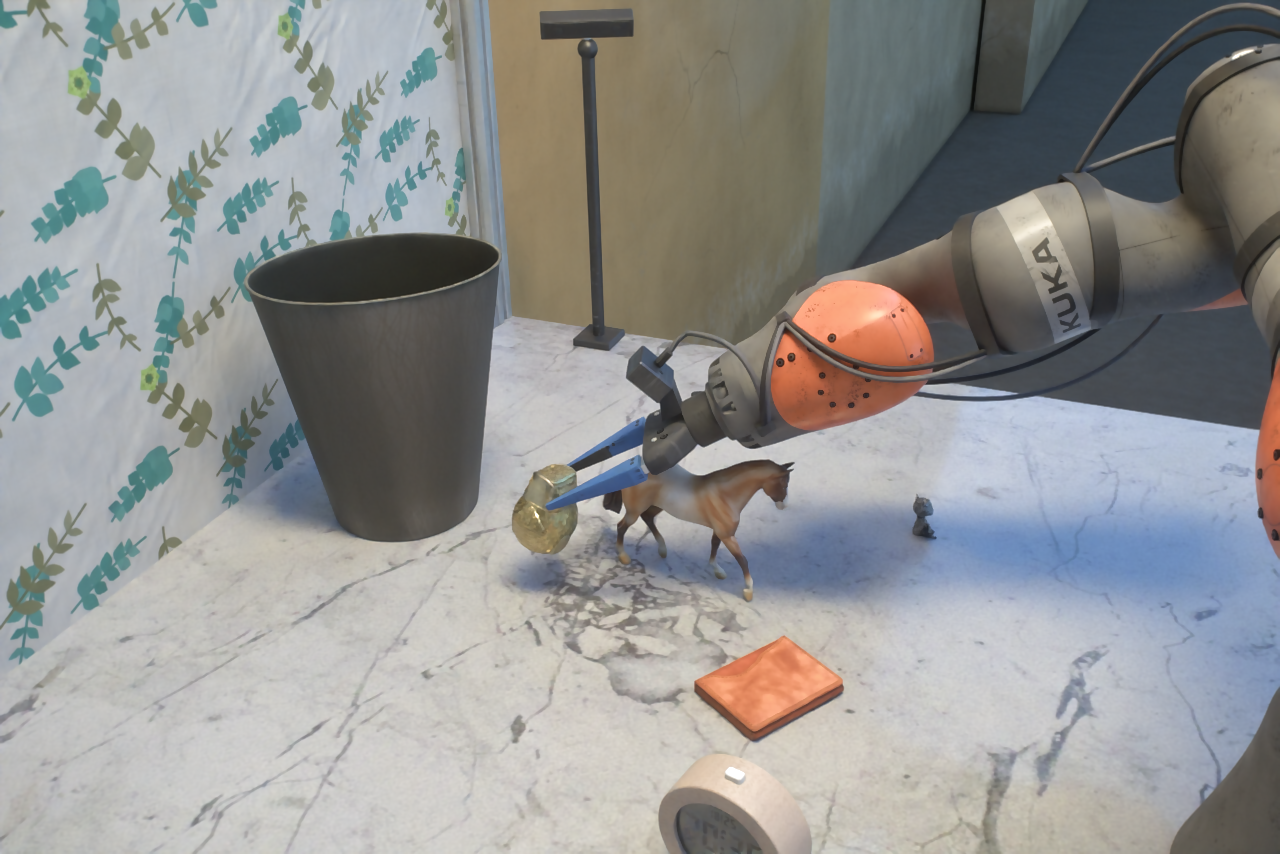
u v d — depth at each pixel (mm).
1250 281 905
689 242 2848
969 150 5902
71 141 1119
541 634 1192
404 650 1174
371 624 1212
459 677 1137
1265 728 831
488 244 1330
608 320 2482
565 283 2263
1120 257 1016
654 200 2600
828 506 1392
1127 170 5553
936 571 1274
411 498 1315
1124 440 1516
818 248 4009
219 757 1049
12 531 1132
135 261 1216
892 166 4911
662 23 2474
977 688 1109
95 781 1026
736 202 3123
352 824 978
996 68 6449
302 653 1173
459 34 1679
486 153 1749
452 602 1242
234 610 1237
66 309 1146
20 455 1126
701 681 1102
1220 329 3953
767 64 3163
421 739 1064
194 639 1196
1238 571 1263
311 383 1241
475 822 977
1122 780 1004
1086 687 1107
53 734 1079
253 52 1322
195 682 1138
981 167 5641
